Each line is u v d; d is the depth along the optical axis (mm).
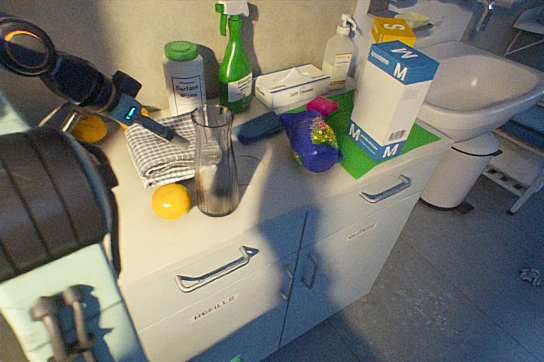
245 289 789
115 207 202
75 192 156
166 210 594
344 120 916
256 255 718
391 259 1637
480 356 1339
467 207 1864
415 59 665
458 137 1064
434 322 1423
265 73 984
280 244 744
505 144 1929
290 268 852
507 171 1903
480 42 1538
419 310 1457
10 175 146
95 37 724
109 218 176
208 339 851
